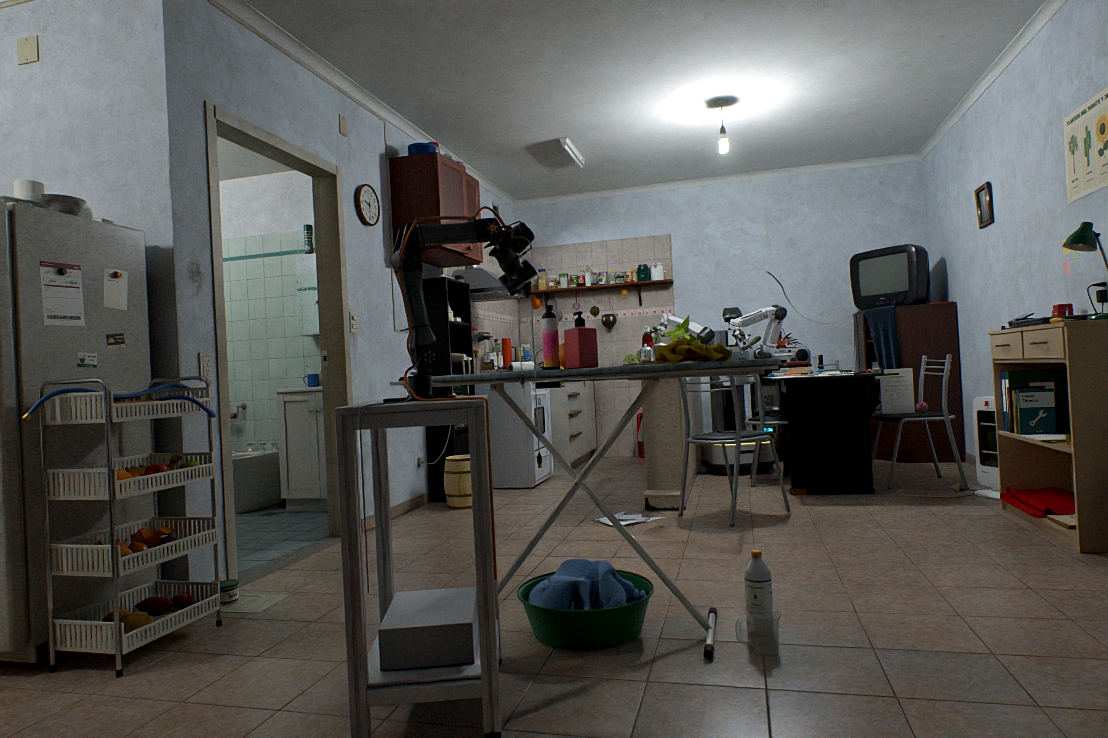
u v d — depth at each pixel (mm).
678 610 2446
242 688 1995
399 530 3997
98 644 2153
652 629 2281
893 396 4657
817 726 1625
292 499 4764
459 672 1668
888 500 4119
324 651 2240
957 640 2068
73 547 2175
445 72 4014
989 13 3651
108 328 2523
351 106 4134
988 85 4511
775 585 2664
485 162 5739
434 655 1708
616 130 5137
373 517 4115
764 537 3402
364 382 4109
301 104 3646
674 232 6697
